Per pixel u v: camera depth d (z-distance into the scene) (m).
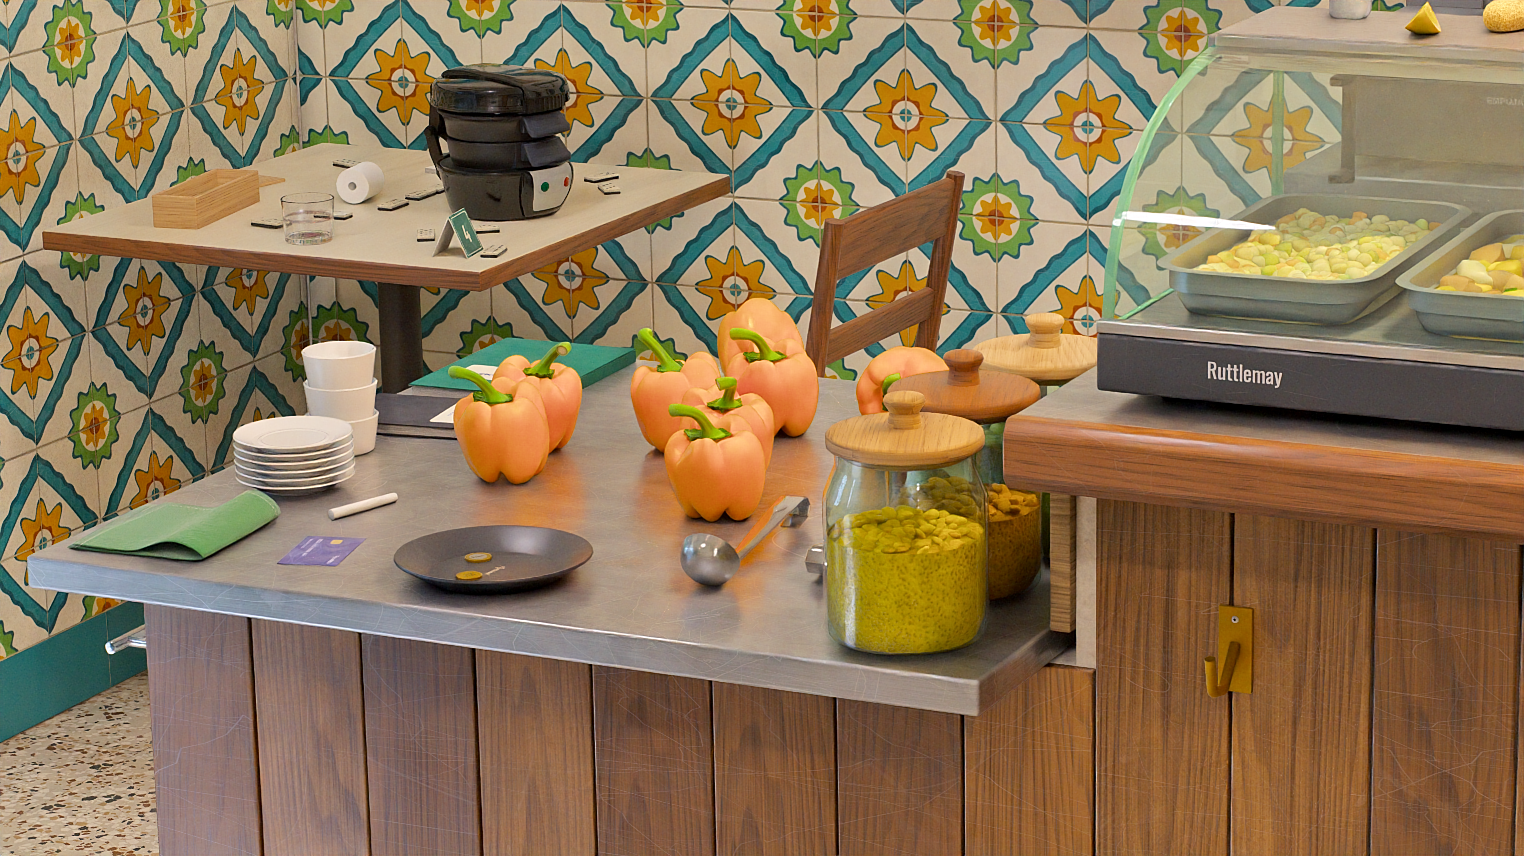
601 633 3.179
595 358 4.025
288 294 6.134
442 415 3.819
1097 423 2.960
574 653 3.194
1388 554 3.013
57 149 5.556
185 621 3.538
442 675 3.428
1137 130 5.506
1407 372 2.891
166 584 3.361
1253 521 3.055
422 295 6.093
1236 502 2.906
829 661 3.093
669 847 3.367
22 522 5.565
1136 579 3.112
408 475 3.653
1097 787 3.171
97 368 5.693
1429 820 3.050
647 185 5.603
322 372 3.697
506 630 3.218
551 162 5.358
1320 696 3.066
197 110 5.861
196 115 5.860
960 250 5.668
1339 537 3.027
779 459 3.683
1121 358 2.990
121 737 5.587
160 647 3.557
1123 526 3.106
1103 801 3.172
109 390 5.725
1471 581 2.988
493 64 5.429
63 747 5.551
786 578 3.311
